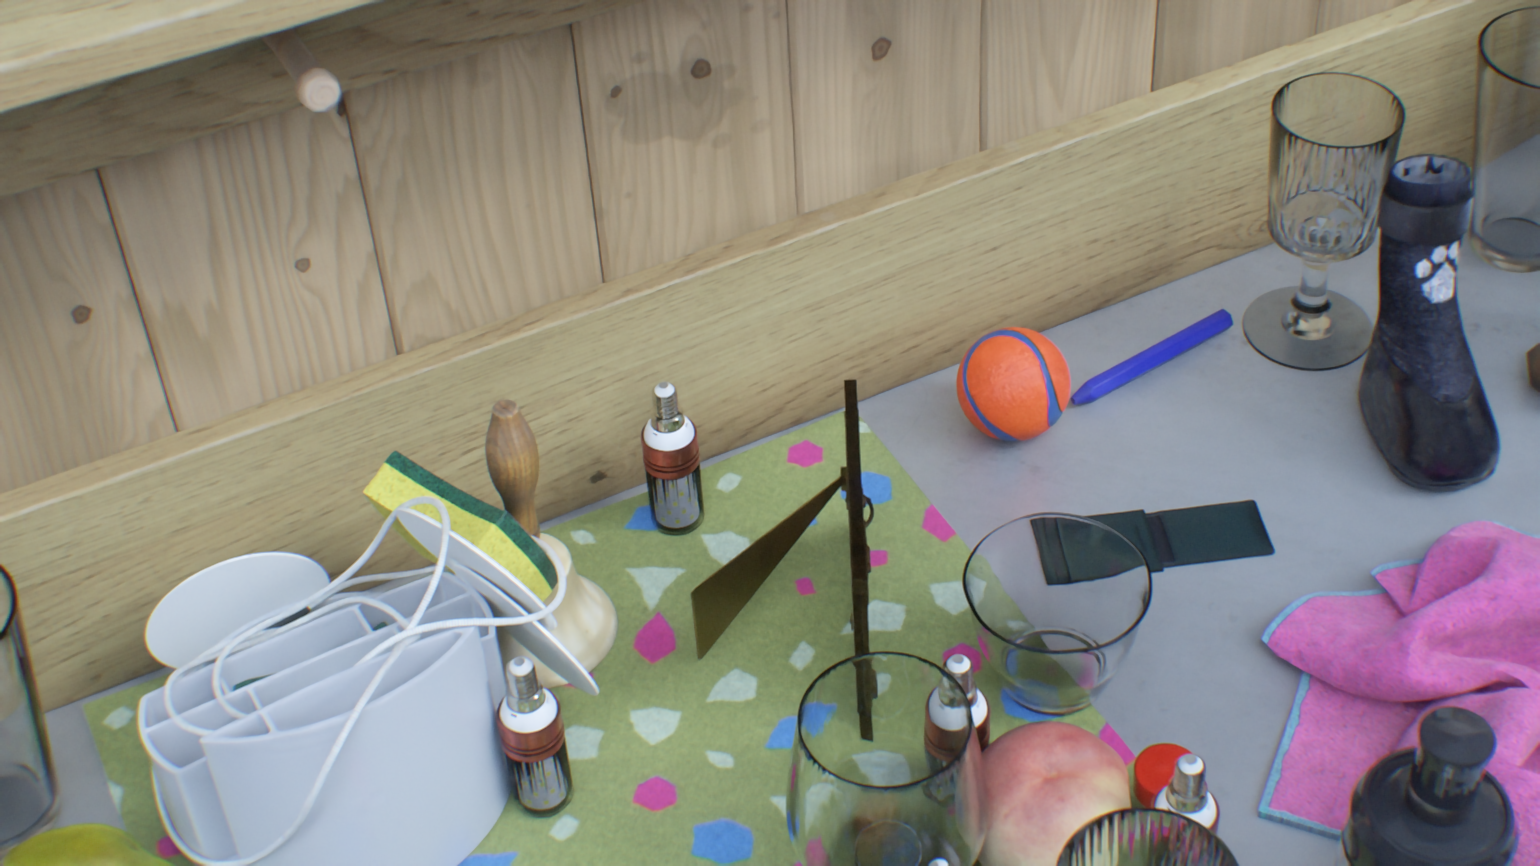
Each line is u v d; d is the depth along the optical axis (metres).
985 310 1.328
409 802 1.031
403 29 1.031
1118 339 1.357
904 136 1.312
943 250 1.282
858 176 1.313
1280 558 1.216
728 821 1.096
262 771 0.990
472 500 1.091
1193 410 1.307
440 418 1.178
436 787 1.040
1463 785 0.913
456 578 1.124
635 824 1.095
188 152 1.095
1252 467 1.270
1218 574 1.210
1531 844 1.026
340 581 1.124
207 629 1.146
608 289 1.196
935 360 1.333
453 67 1.138
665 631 1.190
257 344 1.181
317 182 1.139
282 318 1.178
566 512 1.262
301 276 1.168
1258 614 1.187
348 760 0.995
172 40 0.854
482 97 1.157
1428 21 1.364
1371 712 1.128
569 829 1.095
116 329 1.135
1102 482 1.266
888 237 1.255
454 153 1.169
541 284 1.248
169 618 1.125
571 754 1.130
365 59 1.030
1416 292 1.229
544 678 1.160
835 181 1.307
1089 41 1.339
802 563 1.223
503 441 1.091
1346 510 1.241
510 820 1.101
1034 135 1.285
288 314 1.179
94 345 1.135
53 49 0.835
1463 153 1.456
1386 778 0.951
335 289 1.183
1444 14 1.367
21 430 1.144
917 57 1.281
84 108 0.979
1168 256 1.378
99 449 1.173
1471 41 1.394
